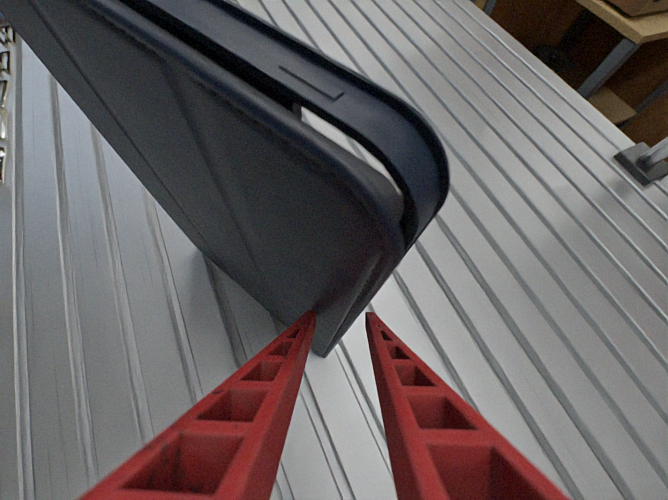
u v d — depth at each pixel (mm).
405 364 69
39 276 273
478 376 267
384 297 293
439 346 278
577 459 243
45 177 321
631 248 355
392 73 460
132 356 258
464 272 313
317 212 51
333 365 261
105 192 333
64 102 374
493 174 381
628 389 273
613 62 659
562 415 258
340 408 246
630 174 405
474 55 503
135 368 255
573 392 268
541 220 363
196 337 261
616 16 625
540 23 1060
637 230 361
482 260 322
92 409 230
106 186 336
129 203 316
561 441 249
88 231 297
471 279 311
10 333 249
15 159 331
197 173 85
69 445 218
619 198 383
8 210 300
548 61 1101
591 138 432
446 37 520
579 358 286
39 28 86
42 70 397
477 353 276
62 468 212
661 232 363
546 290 312
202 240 209
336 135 387
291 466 225
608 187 391
